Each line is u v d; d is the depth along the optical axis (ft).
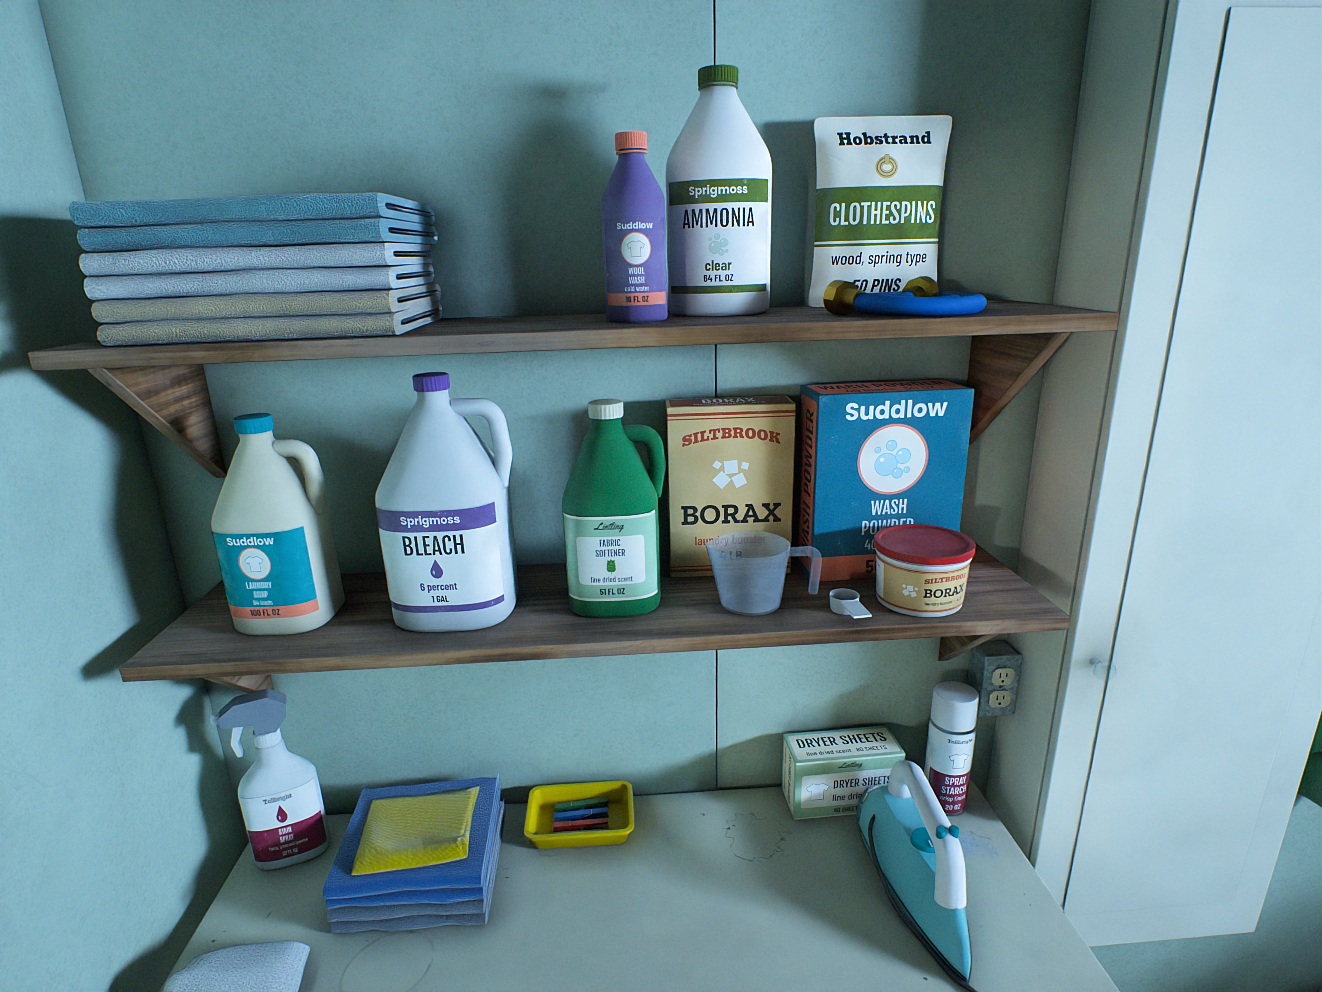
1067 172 3.197
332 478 3.428
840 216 3.035
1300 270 2.862
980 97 3.083
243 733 3.820
